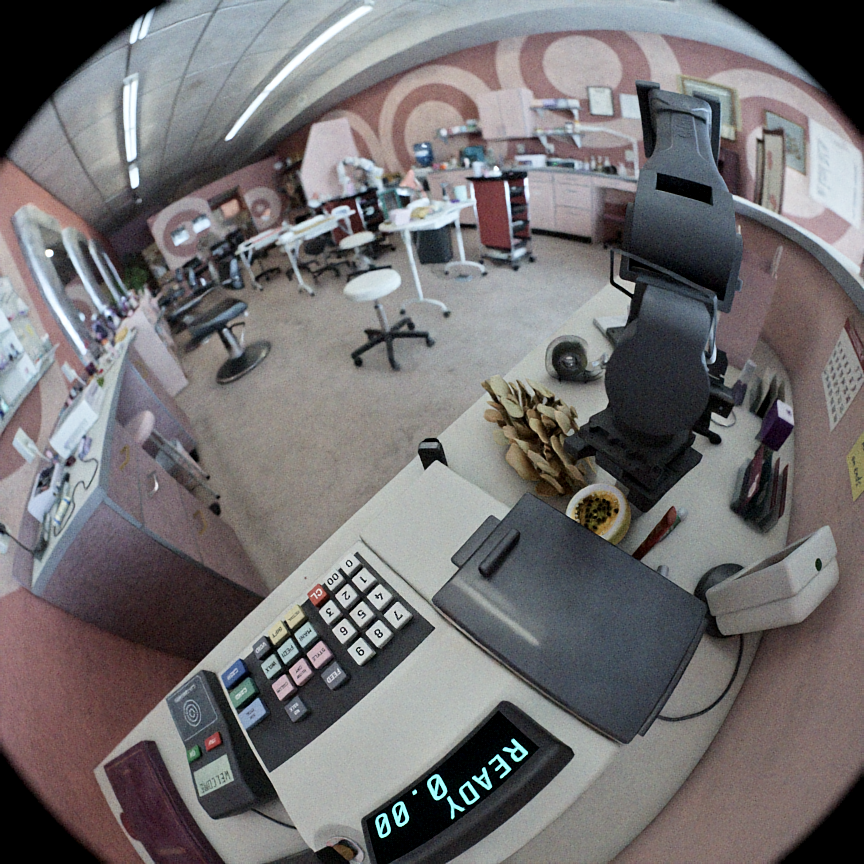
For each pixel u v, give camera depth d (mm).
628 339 135
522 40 1326
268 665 237
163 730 223
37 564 323
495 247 2544
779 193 757
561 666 179
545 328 1905
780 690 116
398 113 3018
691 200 115
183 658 759
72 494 431
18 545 290
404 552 308
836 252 191
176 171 3405
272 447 1670
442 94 2462
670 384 133
